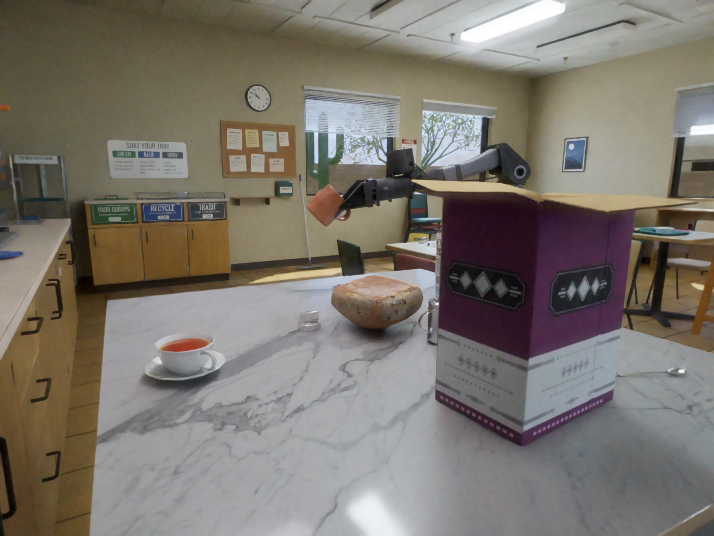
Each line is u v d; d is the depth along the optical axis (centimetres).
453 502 50.5
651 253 629.6
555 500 50.9
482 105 766.7
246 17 513.8
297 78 602.7
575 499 51.1
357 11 494.6
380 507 49.7
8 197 472.9
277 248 628.5
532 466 57.0
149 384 79.5
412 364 88.5
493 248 61.3
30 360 128.0
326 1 467.3
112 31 493.4
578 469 56.4
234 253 600.0
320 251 662.0
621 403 73.3
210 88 551.8
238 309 125.9
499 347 62.3
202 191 567.1
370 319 100.6
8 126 463.3
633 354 94.1
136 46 506.7
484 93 764.6
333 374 83.8
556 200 53.6
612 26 526.3
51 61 471.7
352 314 104.6
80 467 190.4
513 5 476.1
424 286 154.2
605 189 712.0
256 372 84.6
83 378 275.8
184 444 61.5
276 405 72.2
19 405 108.5
